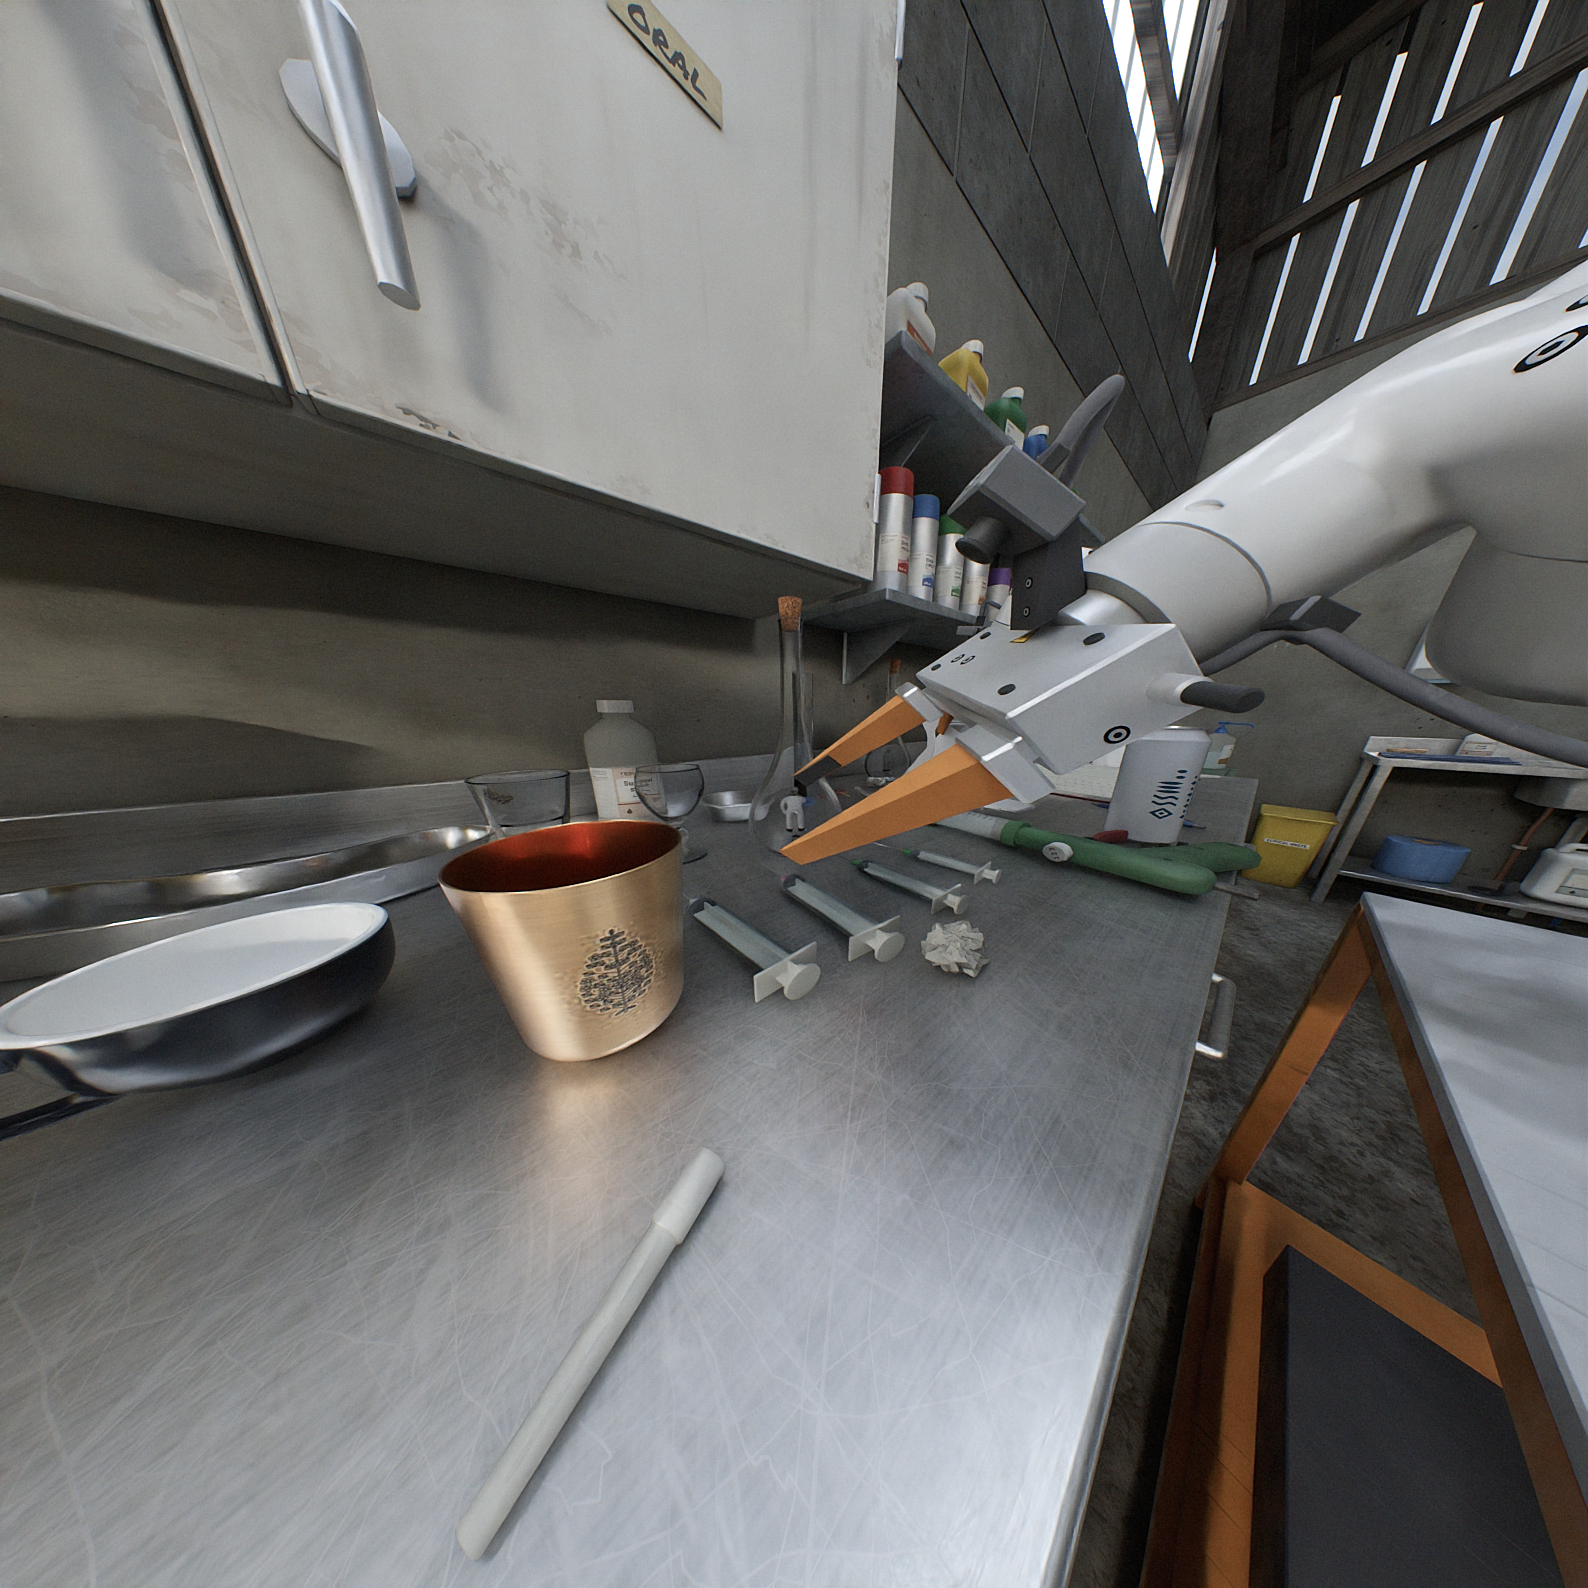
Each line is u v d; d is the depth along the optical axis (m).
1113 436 1.253
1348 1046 0.960
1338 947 0.465
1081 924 0.257
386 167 0.153
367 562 0.352
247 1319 0.089
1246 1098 0.829
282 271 0.167
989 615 0.842
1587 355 0.078
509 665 0.435
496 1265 0.098
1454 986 0.299
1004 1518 0.068
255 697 0.332
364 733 0.378
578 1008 0.135
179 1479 0.071
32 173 0.134
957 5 0.568
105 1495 0.069
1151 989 0.198
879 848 0.395
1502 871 1.560
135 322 0.150
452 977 0.202
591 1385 0.081
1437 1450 0.334
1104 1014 0.181
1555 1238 0.155
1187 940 0.240
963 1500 0.070
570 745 0.493
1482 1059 0.236
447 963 0.213
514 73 0.192
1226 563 0.122
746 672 0.626
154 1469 0.072
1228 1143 0.586
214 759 0.327
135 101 0.141
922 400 0.508
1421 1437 0.340
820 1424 0.077
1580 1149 0.187
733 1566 0.064
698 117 0.240
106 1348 0.085
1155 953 0.227
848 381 0.350
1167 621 0.131
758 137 0.262
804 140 0.280
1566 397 0.080
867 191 0.317
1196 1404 0.400
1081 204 0.859
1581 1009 0.276
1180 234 1.362
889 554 0.589
